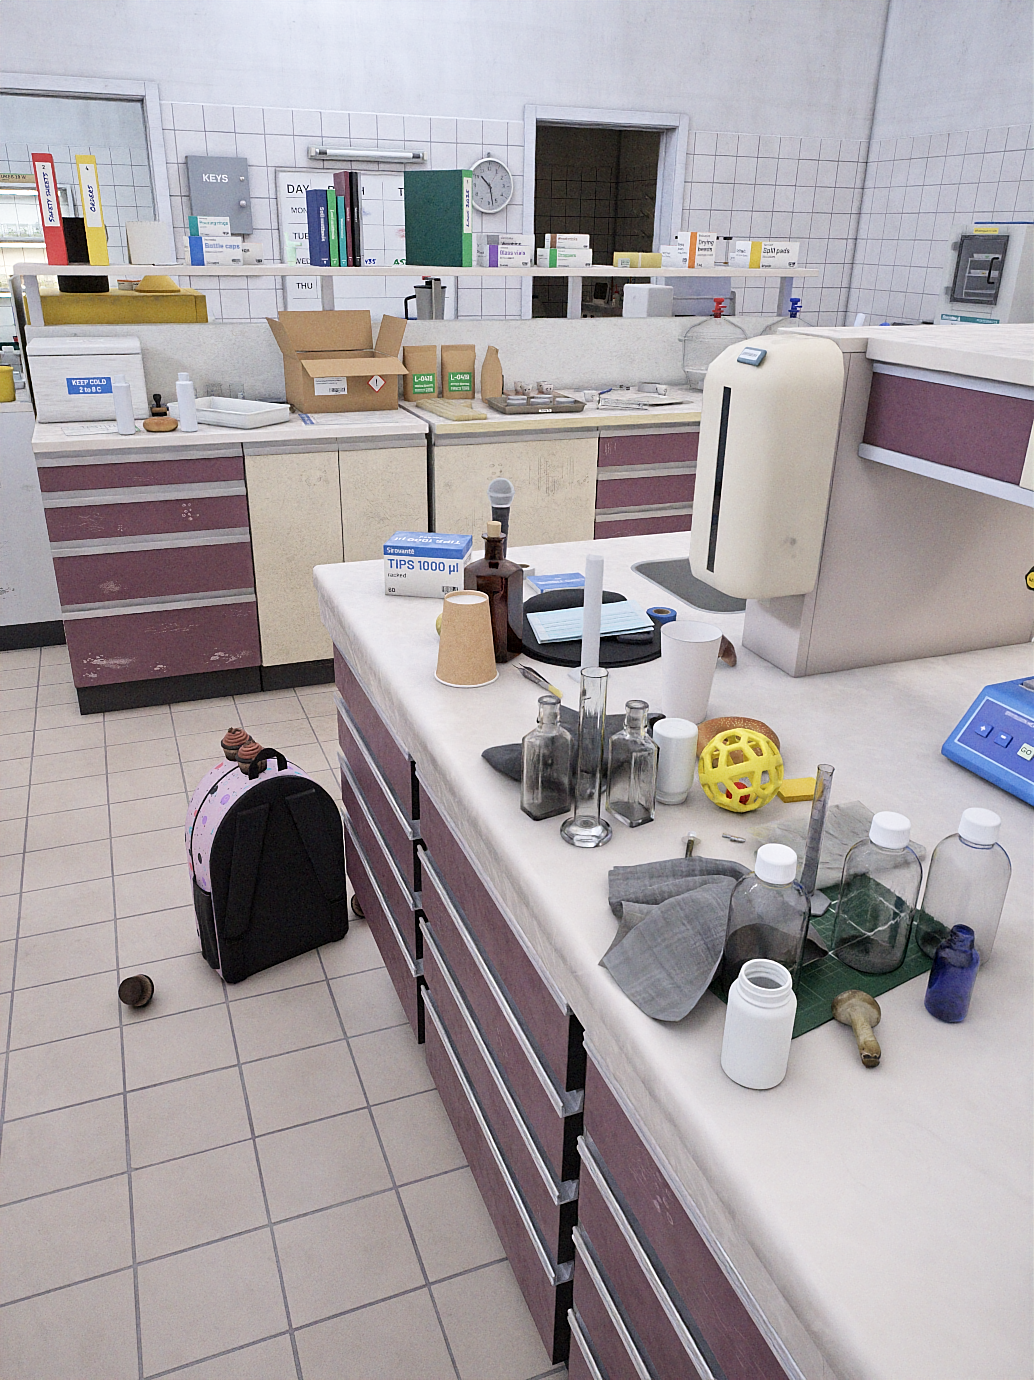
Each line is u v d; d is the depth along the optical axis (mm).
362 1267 1601
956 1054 787
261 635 3432
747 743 1194
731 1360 780
